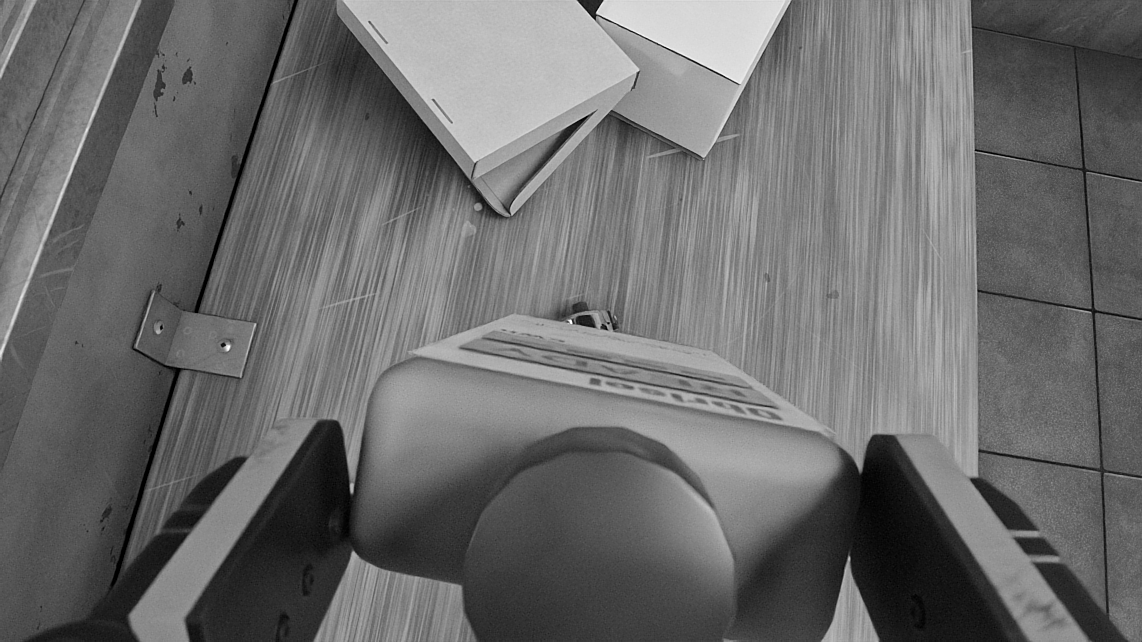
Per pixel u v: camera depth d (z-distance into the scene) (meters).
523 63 0.481
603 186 0.575
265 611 0.076
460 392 0.095
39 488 0.406
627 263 0.558
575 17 0.501
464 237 0.557
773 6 0.506
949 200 0.588
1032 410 1.337
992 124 1.509
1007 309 1.391
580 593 0.073
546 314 0.543
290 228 0.552
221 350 0.519
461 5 0.490
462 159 0.459
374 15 0.477
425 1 0.487
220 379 0.517
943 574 0.074
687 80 0.511
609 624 0.073
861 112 0.607
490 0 0.496
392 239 0.554
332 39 0.601
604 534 0.072
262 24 0.584
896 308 0.559
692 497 0.071
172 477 0.497
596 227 0.565
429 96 0.461
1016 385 1.349
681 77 0.511
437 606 0.482
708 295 0.554
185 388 0.514
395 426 0.094
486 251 0.555
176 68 0.474
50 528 0.421
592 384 0.105
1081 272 1.422
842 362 0.544
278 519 0.079
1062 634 0.062
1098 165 1.494
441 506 0.094
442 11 0.486
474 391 0.095
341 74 0.592
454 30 0.482
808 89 0.610
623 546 0.072
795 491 0.092
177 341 0.520
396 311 0.538
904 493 0.084
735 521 0.092
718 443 0.093
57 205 0.368
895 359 0.547
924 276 0.567
